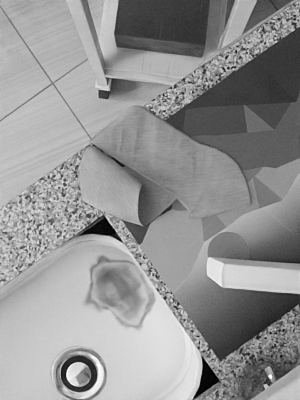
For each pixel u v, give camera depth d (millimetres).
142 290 1016
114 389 1007
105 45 1513
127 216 840
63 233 861
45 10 1742
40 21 1740
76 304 1015
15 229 861
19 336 1012
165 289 857
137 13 1414
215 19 1516
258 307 854
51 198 863
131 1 1416
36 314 1014
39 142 1722
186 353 1010
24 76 1732
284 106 869
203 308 854
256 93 870
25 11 1742
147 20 1413
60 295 1015
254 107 868
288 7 877
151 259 858
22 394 1007
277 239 859
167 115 869
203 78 872
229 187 857
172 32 1412
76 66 1735
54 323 1013
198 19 1413
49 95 1729
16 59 1734
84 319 1013
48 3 1743
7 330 1012
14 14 1741
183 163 860
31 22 1740
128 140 863
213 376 1318
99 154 854
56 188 864
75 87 1730
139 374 1009
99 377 1007
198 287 856
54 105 1728
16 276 859
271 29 876
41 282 1016
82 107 1727
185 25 1413
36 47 1736
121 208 840
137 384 1008
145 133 864
